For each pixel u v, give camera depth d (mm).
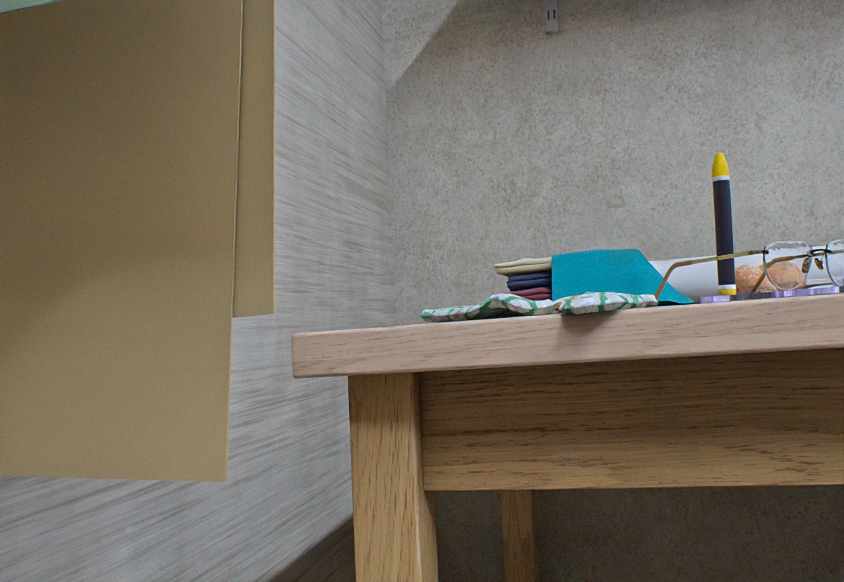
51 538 586
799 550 1328
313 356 584
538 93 1465
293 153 1076
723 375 558
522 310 558
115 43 312
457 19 1510
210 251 299
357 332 575
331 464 1157
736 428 555
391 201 1538
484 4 1496
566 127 1449
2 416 323
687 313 514
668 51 1404
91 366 312
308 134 1134
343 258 1254
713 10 1385
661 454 568
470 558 1480
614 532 1410
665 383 569
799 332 495
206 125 300
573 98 1447
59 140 318
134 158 309
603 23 1435
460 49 1507
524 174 1468
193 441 299
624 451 575
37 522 573
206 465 297
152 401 304
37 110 322
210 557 808
